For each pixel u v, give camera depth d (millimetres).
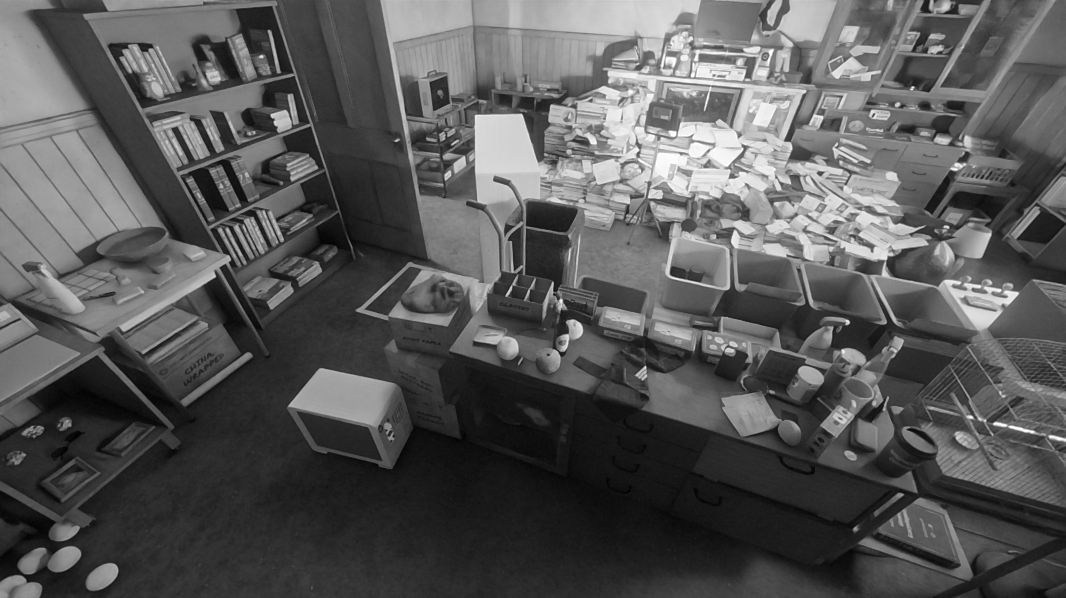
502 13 4599
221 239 2319
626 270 3279
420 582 1597
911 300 2003
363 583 1591
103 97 1826
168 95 1989
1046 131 3623
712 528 1639
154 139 1876
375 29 2336
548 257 2351
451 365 1834
